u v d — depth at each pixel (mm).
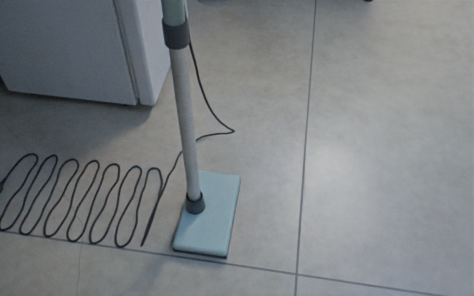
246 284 1084
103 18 1187
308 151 1354
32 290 1075
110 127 1417
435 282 1088
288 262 1121
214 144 1372
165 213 1213
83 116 1448
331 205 1230
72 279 1093
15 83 1437
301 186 1270
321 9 1844
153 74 1358
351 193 1256
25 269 1109
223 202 1191
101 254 1135
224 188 1221
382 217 1206
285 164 1322
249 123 1430
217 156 1341
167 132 1404
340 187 1269
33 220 1199
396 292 1072
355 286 1082
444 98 1504
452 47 1682
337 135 1396
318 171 1305
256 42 1702
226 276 1097
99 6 1160
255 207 1225
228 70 1597
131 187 1268
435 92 1523
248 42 1702
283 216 1207
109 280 1091
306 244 1153
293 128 1416
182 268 1111
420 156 1342
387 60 1632
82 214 1211
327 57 1644
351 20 1794
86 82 1382
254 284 1084
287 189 1264
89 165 1319
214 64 1618
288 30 1751
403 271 1107
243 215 1209
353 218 1204
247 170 1307
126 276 1097
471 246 1151
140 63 1287
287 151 1354
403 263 1120
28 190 1255
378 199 1243
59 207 1225
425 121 1435
